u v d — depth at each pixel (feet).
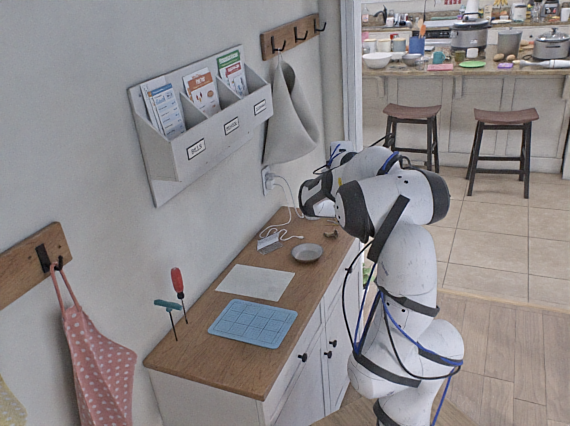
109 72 3.895
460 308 8.995
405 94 14.282
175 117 4.565
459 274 9.907
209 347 4.766
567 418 6.804
